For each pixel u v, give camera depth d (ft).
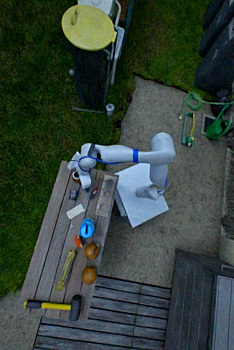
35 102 5.621
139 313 4.969
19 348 4.336
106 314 4.811
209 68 5.913
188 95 6.787
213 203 6.099
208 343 3.392
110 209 3.063
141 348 4.843
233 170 6.050
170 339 4.635
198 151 6.388
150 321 4.986
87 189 2.987
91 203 3.021
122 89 6.311
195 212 5.908
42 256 2.730
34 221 4.958
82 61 3.630
